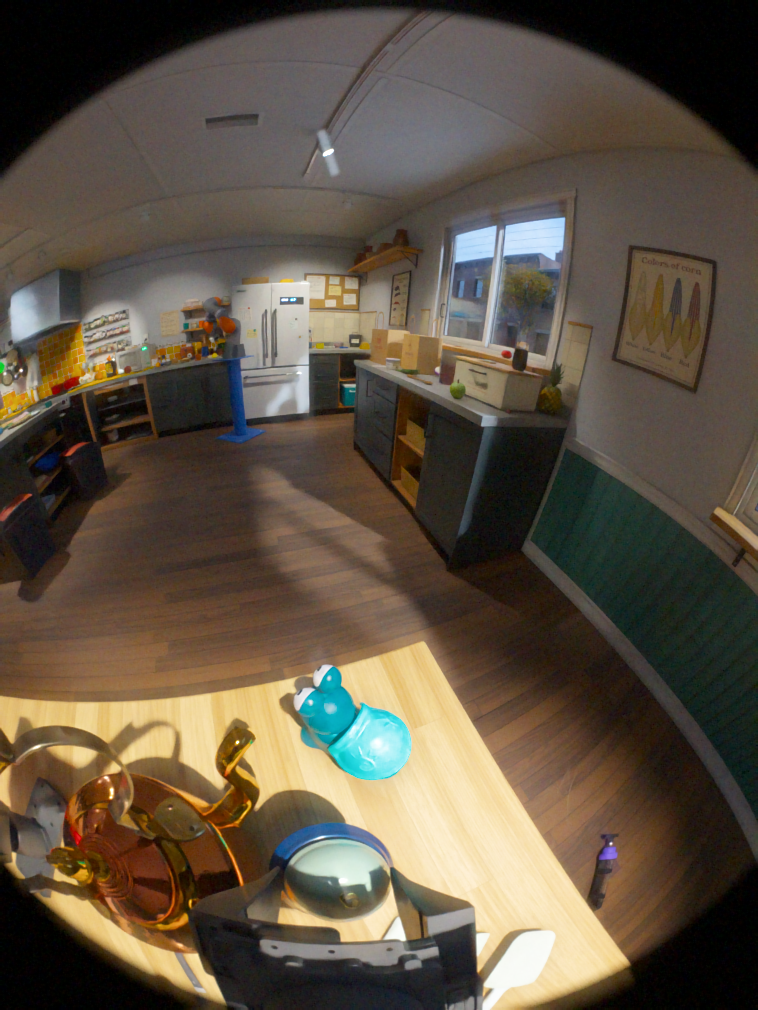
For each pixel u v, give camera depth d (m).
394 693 0.336
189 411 3.204
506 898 0.118
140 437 3.122
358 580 1.630
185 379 2.961
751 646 0.532
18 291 1.081
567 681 1.141
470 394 1.473
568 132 0.422
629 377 1.017
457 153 0.947
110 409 3.130
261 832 0.180
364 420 2.639
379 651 1.281
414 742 0.285
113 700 0.843
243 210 1.828
